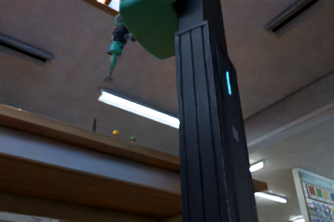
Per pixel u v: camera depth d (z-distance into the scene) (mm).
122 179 1302
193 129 857
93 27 3206
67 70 3747
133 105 4225
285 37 3353
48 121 1138
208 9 1133
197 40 990
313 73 3852
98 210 1931
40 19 3113
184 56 986
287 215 8409
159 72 3799
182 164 827
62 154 1198
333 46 3474
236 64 3698
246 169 975
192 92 912
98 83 3959
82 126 4823
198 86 912
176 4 1165
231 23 3186
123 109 4451
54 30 3232
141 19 1173
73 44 3398
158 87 4042
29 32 3250
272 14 3098
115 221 1965
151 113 4368
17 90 4056
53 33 3265
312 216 5344
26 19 3110
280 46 3463
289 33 3307
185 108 899
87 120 4681
